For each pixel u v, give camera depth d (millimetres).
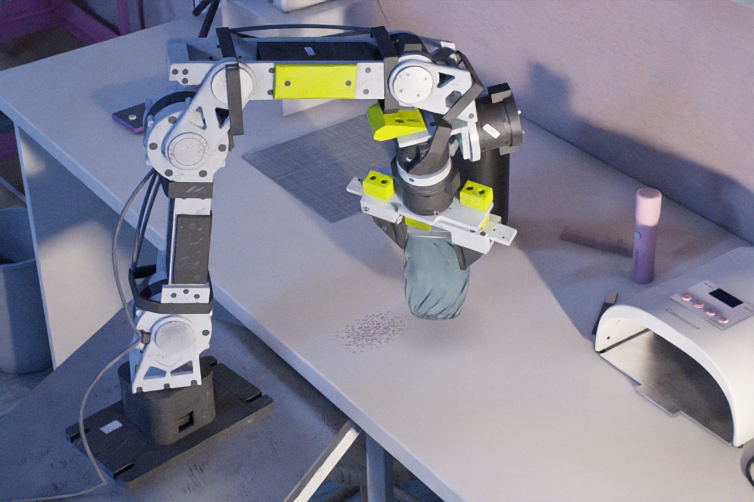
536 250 1965
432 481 1608
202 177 1573
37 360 3036
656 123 2046
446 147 1626
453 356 1774
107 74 2458
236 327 1922
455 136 1724
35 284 2940
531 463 1608
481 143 1615
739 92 1899
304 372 1786
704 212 2022
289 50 1557
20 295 2938
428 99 1565
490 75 2326
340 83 1541
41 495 1661
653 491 1564
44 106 2366
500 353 1776
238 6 2678
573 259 1944
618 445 1628
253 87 1524
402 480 2087
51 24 3524
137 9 3340
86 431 1745
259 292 1902
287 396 1797
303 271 1940
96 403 1798
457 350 1784
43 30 3486
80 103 2371
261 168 2170
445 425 1666
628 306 1688
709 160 1983
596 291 1880
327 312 1860
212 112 1530
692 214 2028
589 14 2089
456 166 1935
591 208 2050
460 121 1598
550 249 1966
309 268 1945
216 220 2055
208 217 1594
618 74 2078
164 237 2022
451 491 1580
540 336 1803
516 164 2160
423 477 1622
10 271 2901
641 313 1672
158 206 2092
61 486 1673
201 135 1541
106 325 1935
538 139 2222
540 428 1657
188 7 3125
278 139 2248
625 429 1650
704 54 1929
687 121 1994
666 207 2046
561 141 2214
